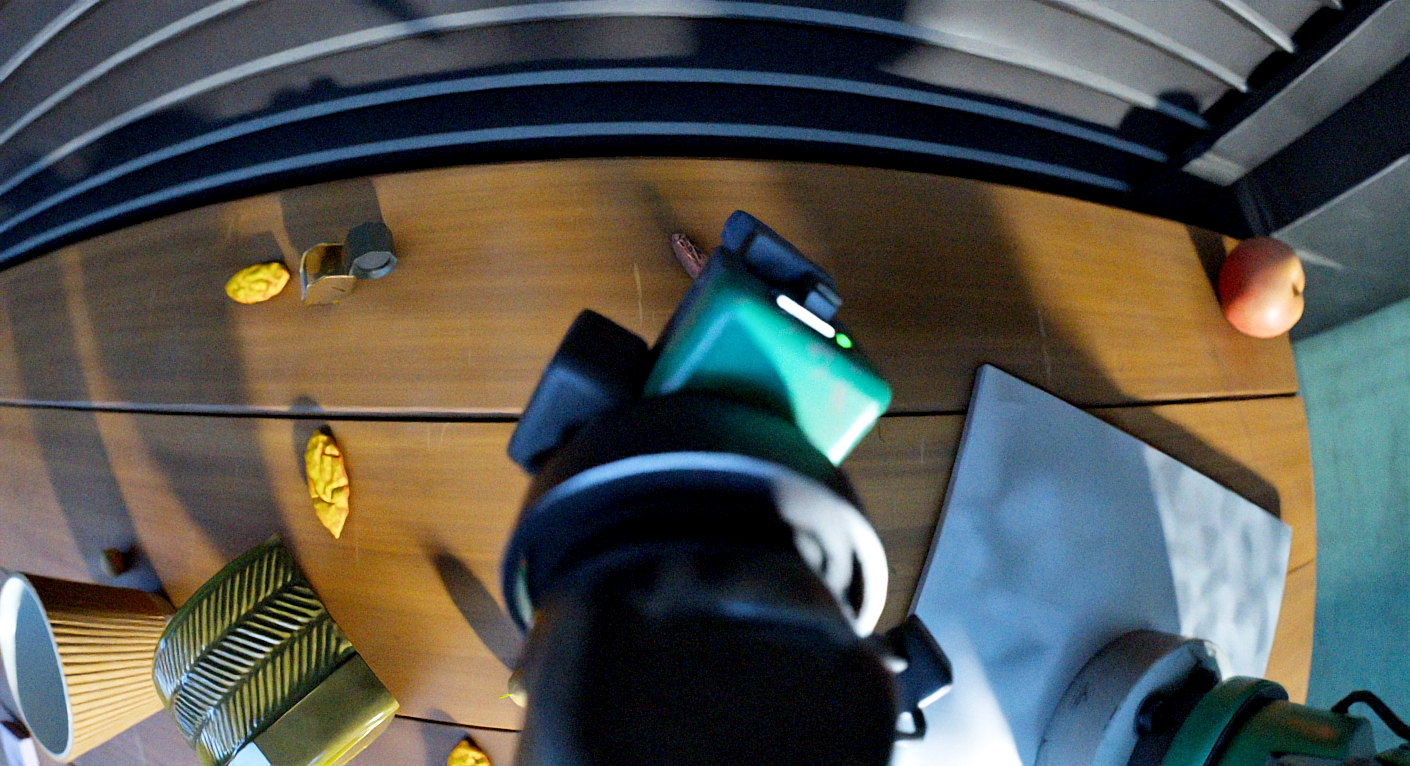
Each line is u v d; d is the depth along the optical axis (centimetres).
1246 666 23.9
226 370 24.1
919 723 9.4
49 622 9.8
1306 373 67.8
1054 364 28.7
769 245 11.0
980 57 33.4
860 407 8.6
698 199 28.9
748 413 7.8
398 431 24.5
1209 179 38.3
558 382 8.7
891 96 37.5
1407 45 11.7
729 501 6.4
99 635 12.8
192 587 20.8
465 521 23.9
